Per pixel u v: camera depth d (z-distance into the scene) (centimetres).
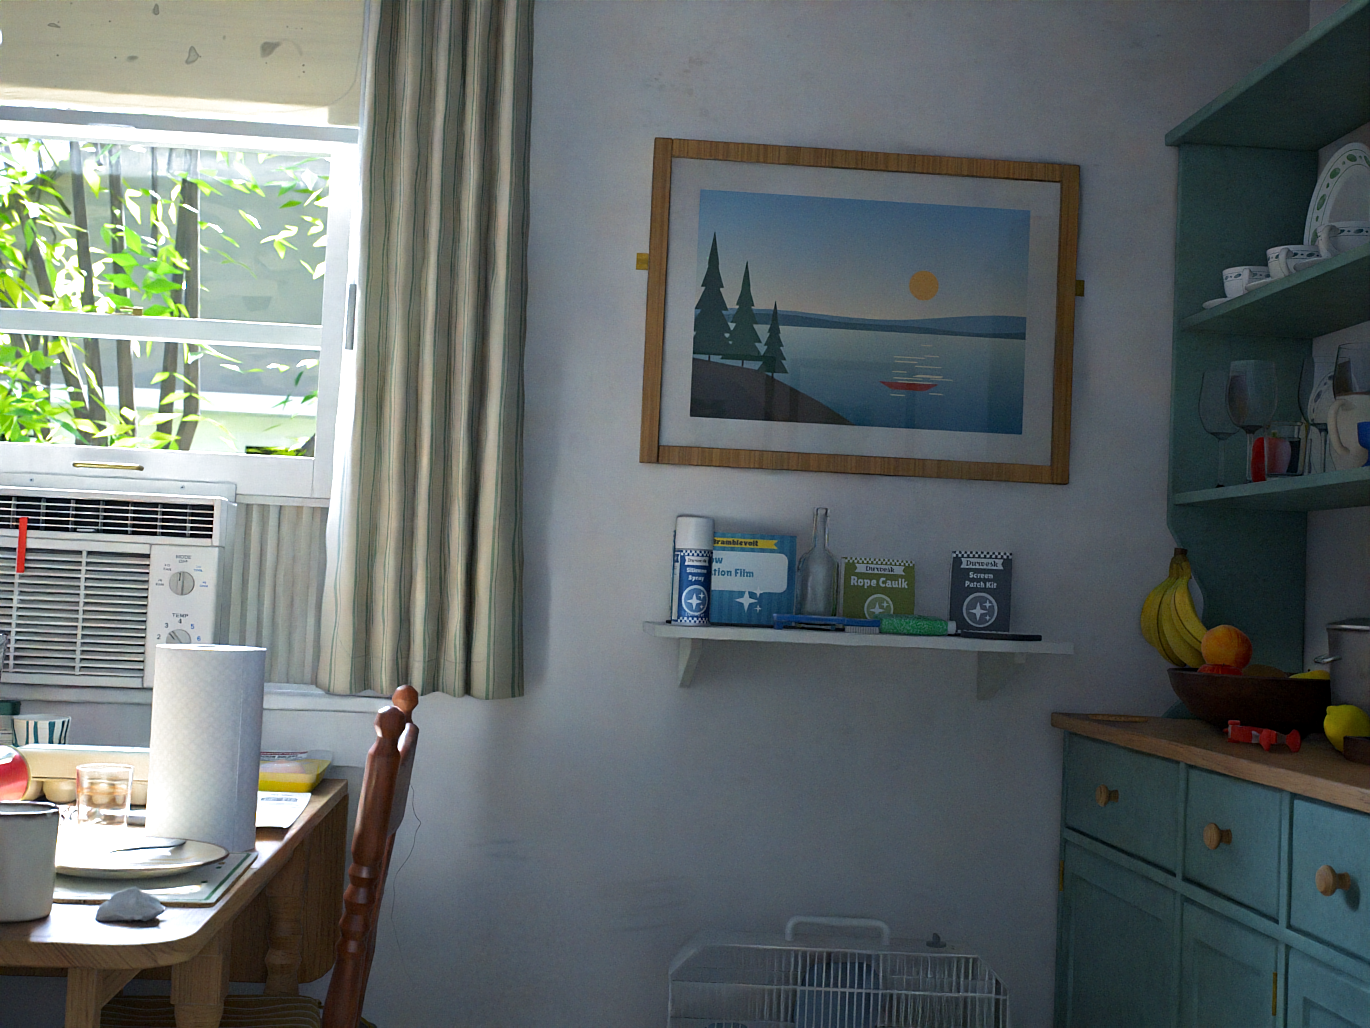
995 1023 272.3
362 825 203.8
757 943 266.0
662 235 284.2
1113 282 292.0
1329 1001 187.3
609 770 281.8
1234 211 288.1
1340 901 185.9
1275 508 282.2
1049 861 287.0
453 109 268.1
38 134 282.1
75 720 273.7
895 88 290.4
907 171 288.1
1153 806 243.0
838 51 289.9
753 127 288.2
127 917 155.4
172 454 281.6
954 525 288.1
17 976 273.1
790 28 289.4
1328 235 239.8
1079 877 274.8
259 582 284.0
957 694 286.9
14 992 272.9
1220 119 273.9
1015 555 288.7
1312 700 237.9
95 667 270.4
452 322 272.3
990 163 289.1
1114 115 293.2
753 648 284.5
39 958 146.0
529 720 281.1
